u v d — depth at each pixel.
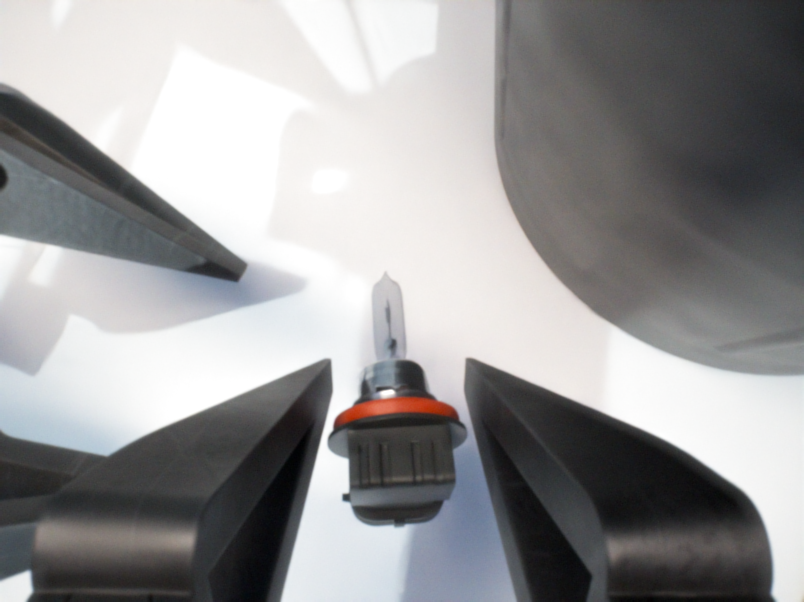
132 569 0.068
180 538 0.069
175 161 0.253
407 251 0.242
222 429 0.095
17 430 0.219
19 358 0.227
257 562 0.104
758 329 0.163
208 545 0.072
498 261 0.242
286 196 0.249
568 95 0.142
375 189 0.250
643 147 0.127
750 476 0.218
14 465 0.145
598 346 0.232
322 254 0.241
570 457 0.084
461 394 0.225
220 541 0.076
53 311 0.232
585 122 0.142
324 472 0.216
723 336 0.181
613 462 0.081
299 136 0.257
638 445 0.087
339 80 0.266
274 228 0.244
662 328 0.203
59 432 0.219
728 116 0.101
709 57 0.095
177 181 0.250
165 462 0.082
